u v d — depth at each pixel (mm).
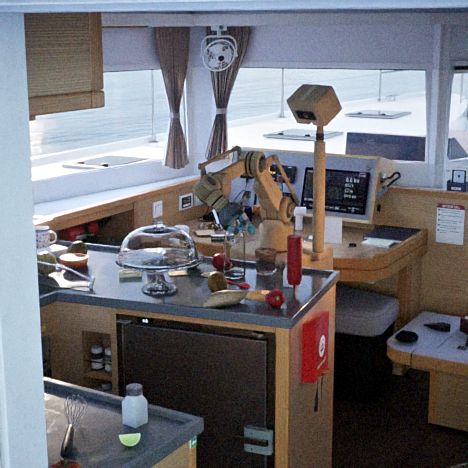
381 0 1044
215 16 4694
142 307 3140
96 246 3943
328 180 4953
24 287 1518
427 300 4919
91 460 2031
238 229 3283
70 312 3267
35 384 1568
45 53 1678
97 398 2360
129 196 4634
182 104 5361
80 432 2170
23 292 1517
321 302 3341
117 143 6788
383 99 9974
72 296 3235
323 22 4548
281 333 2982
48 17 1674
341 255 4373
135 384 2210
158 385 3183
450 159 5374
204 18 4712
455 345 4275
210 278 3255
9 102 1442
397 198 4896
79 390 2388
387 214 4943
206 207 5303
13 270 1491
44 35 1670
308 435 3310
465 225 4729
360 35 4977
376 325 4435
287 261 3258
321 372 3231
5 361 1498
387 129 7712
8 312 1492
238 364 3051
